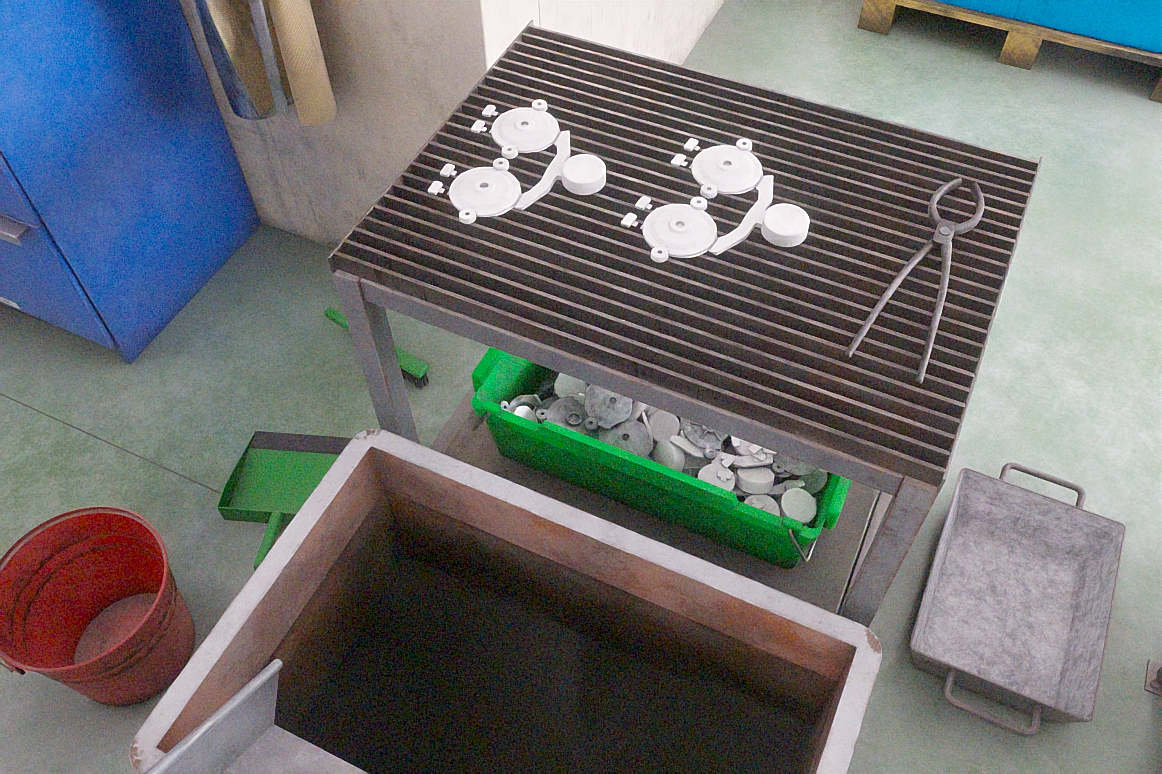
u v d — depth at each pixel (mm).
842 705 1240
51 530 1694
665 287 1257
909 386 1159
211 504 2002
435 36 1767
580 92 1493
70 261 1963
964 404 1143
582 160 1370
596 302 1254
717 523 1613
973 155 1397
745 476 1607
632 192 1362
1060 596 1853
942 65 2826
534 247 1304
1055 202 2488
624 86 1509
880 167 1387
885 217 1326
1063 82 2772
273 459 2059
